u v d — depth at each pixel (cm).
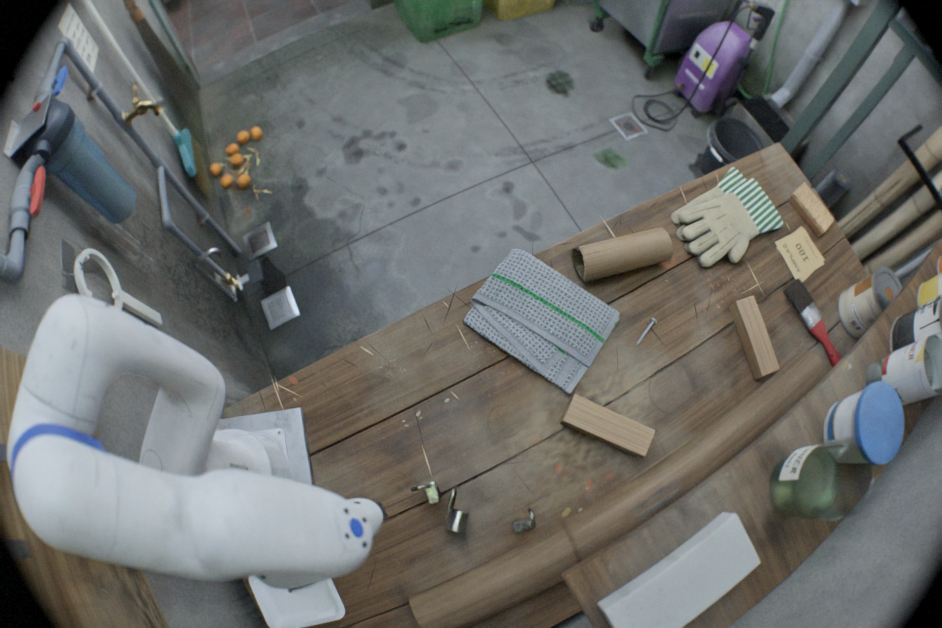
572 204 176.5
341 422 70.7
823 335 73.8
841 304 75.9
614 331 75.5
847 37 114.4
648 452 69.4
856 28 107.4
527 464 69.0
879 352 46.5
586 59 203.6
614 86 197.9
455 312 76.4
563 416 69.2
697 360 74.0
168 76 131.0
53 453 18.6
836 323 76.2
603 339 73.7
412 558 64.4
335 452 69.2
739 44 150.3
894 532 29.2
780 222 80.5
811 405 44.6
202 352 105.6
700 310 76.7
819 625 26.4
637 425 67.7
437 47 205.1
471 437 70.3
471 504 67.1
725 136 175.6
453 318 76.0
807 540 39.6
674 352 74.4
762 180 86.1
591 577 39.7
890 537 29.1
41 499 16.4
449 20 197.7
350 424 70.7
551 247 80.0
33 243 47.2
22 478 16.7
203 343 108.6
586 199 177.3
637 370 73.5
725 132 173.6
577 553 58.7
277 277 166.8
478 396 72.2
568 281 75.9
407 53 203.8
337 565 32.1
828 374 46.8
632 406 71.7
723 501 41.7
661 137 188.6
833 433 41.1
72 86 66.1
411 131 187.4
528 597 58.4
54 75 51.9
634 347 74.7
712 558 37.1
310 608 60.7
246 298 164.2
